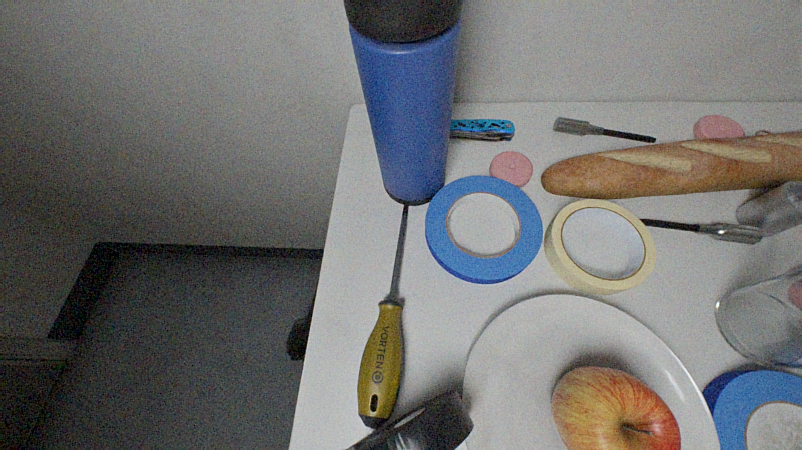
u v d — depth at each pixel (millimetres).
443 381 272
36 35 364
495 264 297
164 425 915
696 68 355
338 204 360
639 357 259
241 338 1013
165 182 677
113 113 483
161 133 523
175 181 671
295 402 919
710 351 266
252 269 1119
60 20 346
